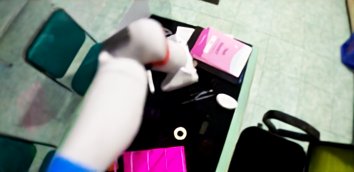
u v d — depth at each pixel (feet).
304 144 4.666
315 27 6.061
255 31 6.002
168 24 3.171
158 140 2.499
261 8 6.371
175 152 2.383
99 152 0.523
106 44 0.858
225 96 2.598
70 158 0.468
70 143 0.500
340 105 5.001
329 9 6.405
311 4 6.478
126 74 0.695
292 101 5.116
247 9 6.355
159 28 0.900
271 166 3.239
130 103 0.643
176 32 3.105
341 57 5.532
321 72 5.416
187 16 6.280
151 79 2.766
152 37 0.842
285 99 5.146
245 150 3.362
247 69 2.859
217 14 6.284
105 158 0.542
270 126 3.512
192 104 2.662
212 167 2.353
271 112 3.049
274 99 5.158
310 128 2.822
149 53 0.868
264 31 6.000
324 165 2.644
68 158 0.463
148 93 2.739
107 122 0.561
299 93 5.194
